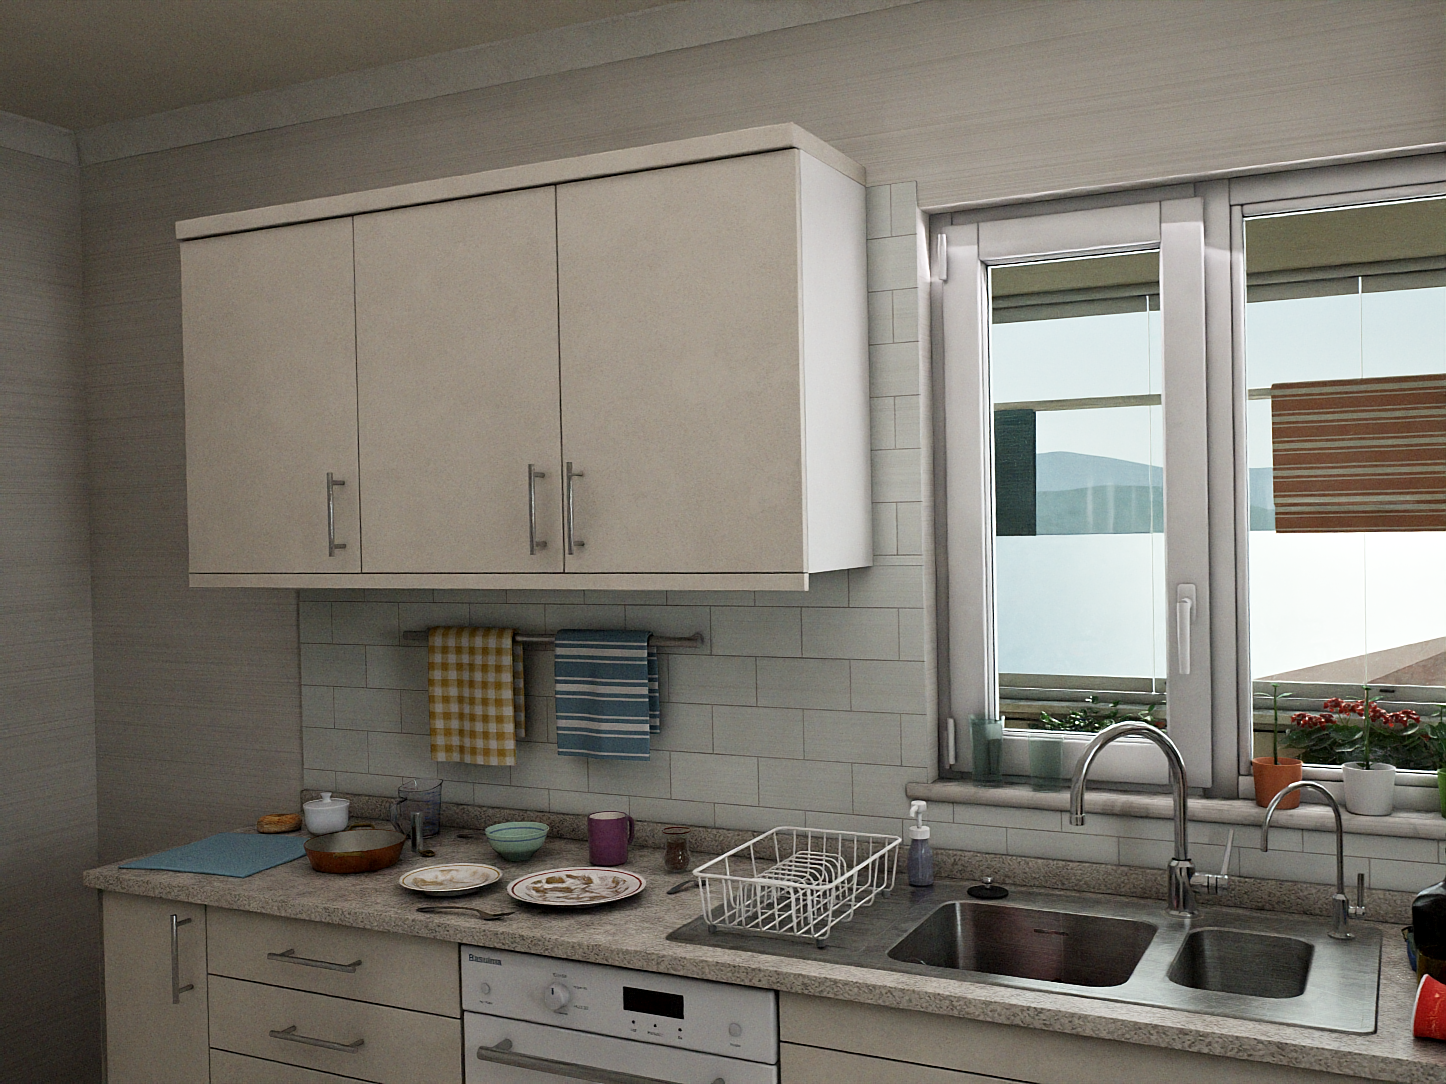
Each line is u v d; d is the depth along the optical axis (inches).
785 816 106.74
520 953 90.25
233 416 114.37
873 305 102.56
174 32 111.28
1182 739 95.38
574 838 114.91
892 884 95.72
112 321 139.68
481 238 102.65
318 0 105.14
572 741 112.07
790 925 87.55
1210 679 94.84
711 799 109.63
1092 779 98.27
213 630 134.28
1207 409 94.82
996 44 98.28
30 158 136.31
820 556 93.95
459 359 103.81
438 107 120.62
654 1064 85.92
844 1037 80.19
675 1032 85.01
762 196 92.22
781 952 83.49
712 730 109.45
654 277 96.08
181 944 104.53
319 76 122.90
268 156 129.69
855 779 104.06
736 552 93.69
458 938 91.21
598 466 98.49
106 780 141.58
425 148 121.36
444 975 93.29
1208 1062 71.08
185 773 136.44
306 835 118.49
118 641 140.32
